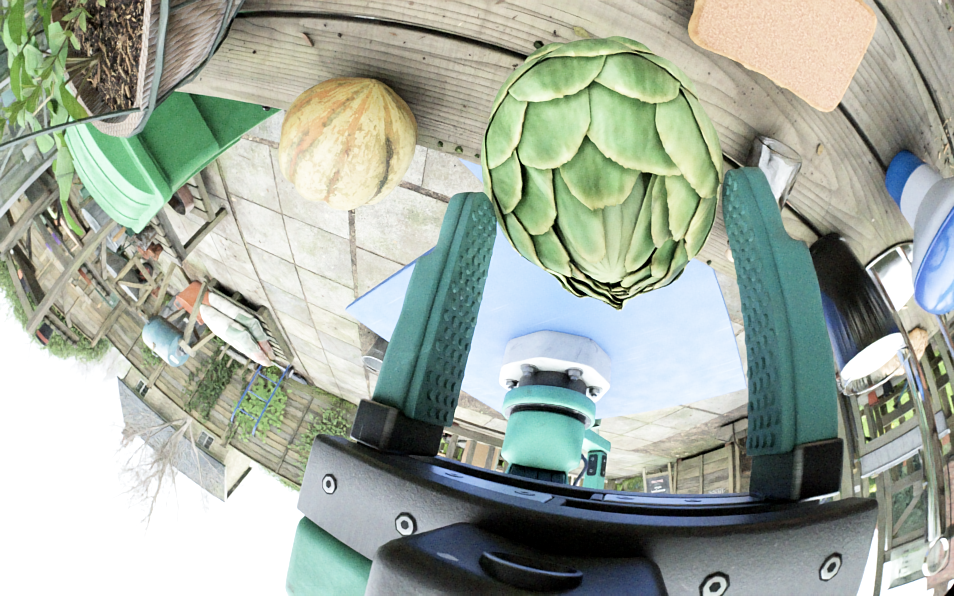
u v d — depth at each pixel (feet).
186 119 1.604
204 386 12.351
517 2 0.500
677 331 1.209
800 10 0.214
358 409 0.237
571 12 0.487
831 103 0.279
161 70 0.324
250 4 0.561
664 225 0.241
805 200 0.547
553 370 1.392
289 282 7.077
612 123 0.252
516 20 0.529
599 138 0.258
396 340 0.272
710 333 1.159
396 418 0.225
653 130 0.246
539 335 1.433
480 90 0.663
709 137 0.239
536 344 1.406
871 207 0.434
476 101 0.686
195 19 0.336
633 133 0.247
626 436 8.782
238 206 5.515
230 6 0.394
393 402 0.239
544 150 0.290
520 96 0.303
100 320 11.181
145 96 0.351
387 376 0.256
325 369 11.385
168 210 6.657
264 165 4.510
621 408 1.866
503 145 0.334
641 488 12.572
